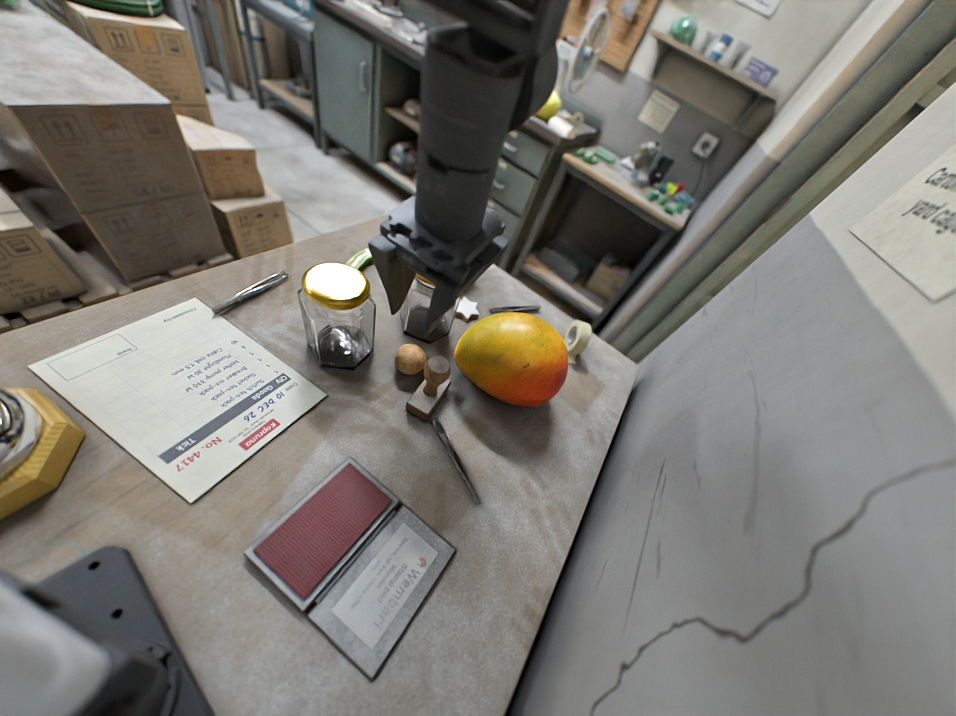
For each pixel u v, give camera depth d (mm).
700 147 1646
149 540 239
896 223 257
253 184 1351
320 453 316
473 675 253
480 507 335
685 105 1617
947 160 251
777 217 1023
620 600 252
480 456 370
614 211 2065
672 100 1630
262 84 2377
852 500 155
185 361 324
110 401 282
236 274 413
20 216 886
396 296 305
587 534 375
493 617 280
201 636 219
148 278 1176
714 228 1188
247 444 297
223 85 2545
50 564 215
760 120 1508
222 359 338
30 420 227
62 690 96
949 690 95
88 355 298
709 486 250
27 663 86
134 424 278
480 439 384
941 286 186
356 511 283
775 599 156
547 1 132
